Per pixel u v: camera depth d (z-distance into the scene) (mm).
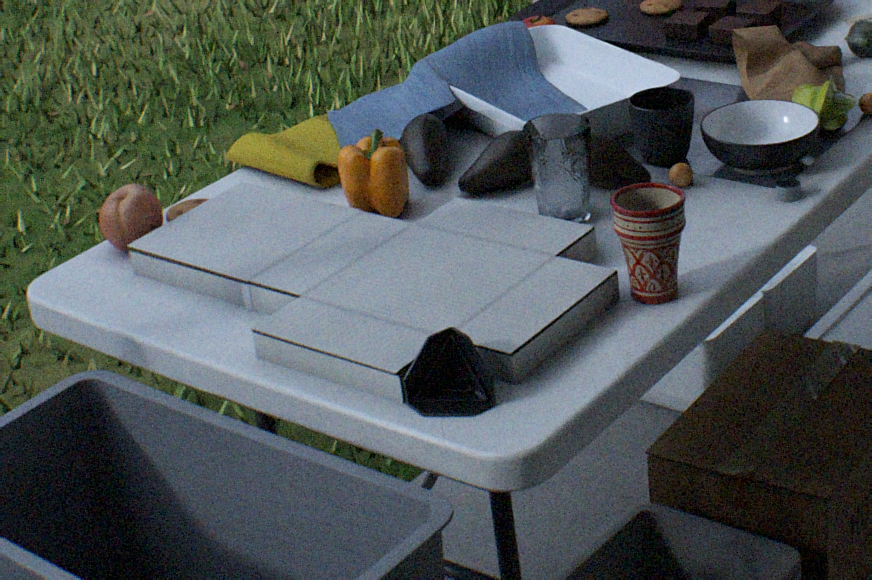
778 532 2296
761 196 2016
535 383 1639
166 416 1603
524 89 2391
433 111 2180
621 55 2370
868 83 2343
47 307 1864
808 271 3104
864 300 2916
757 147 2024
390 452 1595
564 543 2582
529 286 1760
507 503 1825
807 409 2449
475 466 1532
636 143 2198
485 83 2383
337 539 1507
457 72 2372
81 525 1662
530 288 1755
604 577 2272
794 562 2199
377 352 1645
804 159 2108
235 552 1609
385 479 1456
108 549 1696
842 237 3538
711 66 2454
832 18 2618
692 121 2115
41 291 1893
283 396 1660
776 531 2297
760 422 2427
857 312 2877
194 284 1867
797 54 2297
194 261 1866
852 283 3339
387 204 2002
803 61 2287
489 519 2657
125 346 1795
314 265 1840
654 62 2312
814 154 2121
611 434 2878
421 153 2112
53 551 1630
